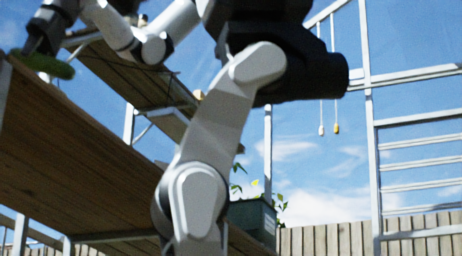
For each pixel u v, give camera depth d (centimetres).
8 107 142.6
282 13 158.7
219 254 129.5
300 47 155.7
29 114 145.4
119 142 159.0
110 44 172.0
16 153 165.7
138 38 174.1
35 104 141.0
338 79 157.1
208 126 143.2
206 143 141.5
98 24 167.4
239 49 164.9
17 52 147.2
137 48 172.4
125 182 181.3
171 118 242.7
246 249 238.3
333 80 156.8
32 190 190.1
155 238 229.5
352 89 317.5
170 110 240.6
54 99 138.7
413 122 304.0
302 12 161.4
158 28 179.5
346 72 157.5
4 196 196.1
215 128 143.4
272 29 155.7
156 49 175.1
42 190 189.8
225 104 144.2
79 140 157.2
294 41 155.9
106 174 176.4
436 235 279.1
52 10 152.5
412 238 283.5
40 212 208.5
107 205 199.4
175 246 130.2
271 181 320.9
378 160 303.4
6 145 161.4
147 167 171.0
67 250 228.5
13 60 126.8
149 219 210.3
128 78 267.3
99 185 184.2
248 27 154.3
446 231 277.3
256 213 287.1
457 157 289.4
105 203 197.8
